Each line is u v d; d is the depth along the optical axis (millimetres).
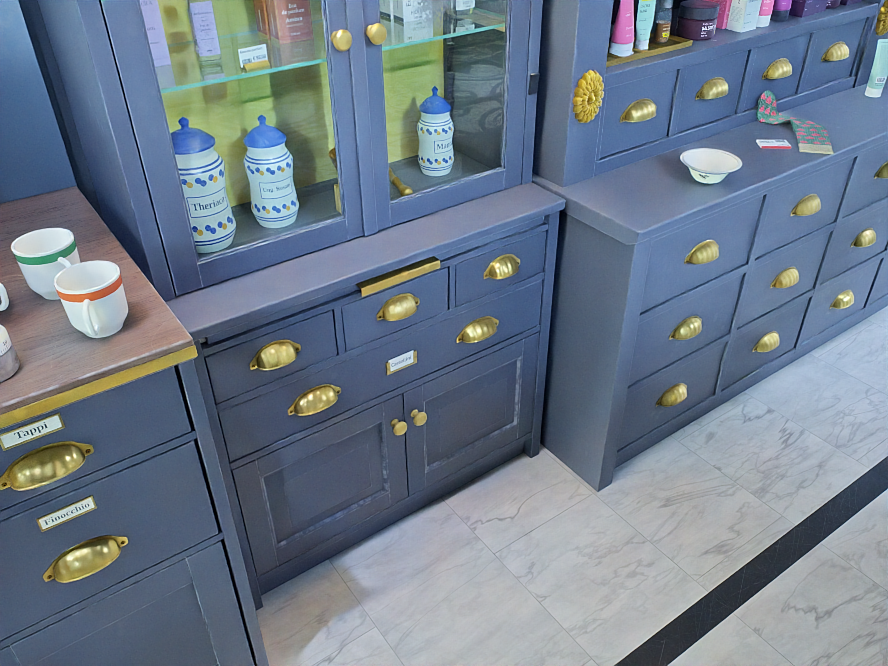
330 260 1436
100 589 1169
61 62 1283
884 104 2107
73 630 1176
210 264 1341
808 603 1708
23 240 1088
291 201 1531
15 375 957
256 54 1270
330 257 1446
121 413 1045
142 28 1100
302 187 1706
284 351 1385
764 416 2216
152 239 1257
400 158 1830
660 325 1791
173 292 1324
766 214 1825
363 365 1546
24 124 1325
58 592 1125
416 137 1829
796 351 2324
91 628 1195
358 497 1739
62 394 947
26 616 1112
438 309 1598
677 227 1630
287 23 1381
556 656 1607
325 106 1649
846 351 2469
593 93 1590
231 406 1395
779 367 2382
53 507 1052
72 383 950
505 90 1553
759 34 1851
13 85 1288
